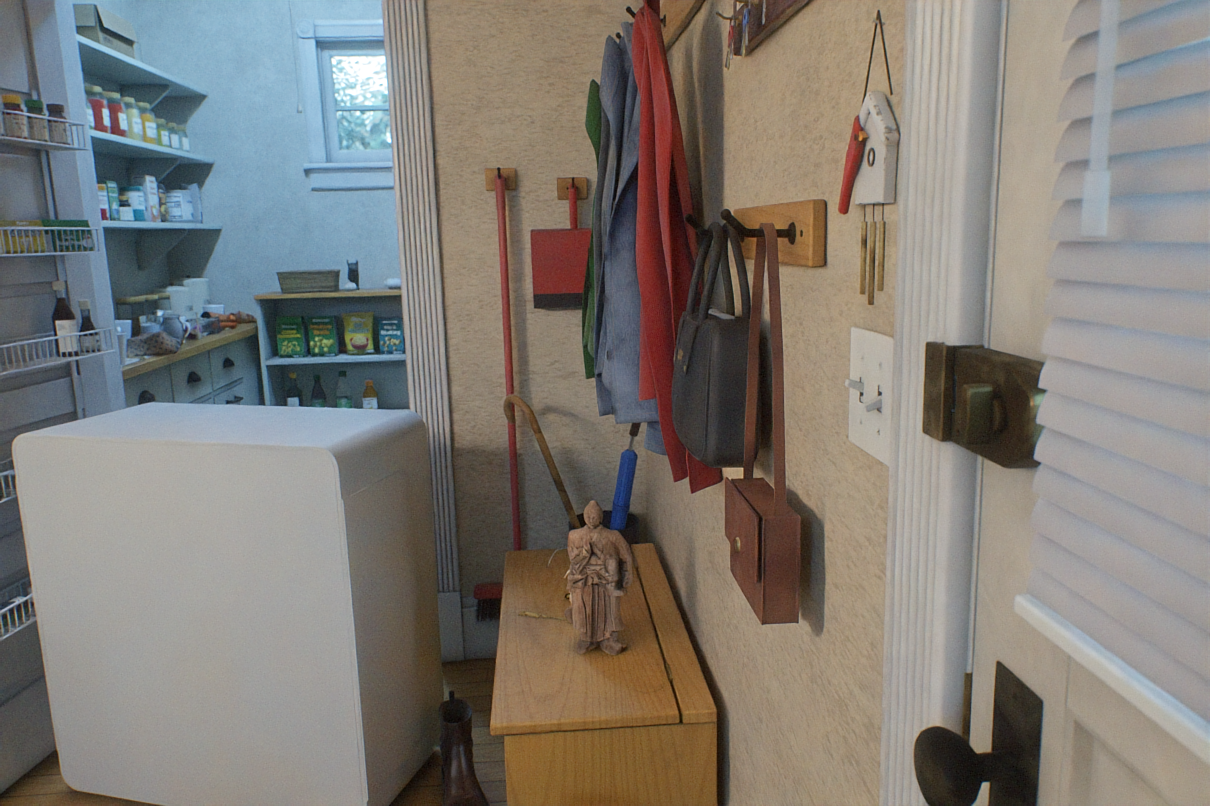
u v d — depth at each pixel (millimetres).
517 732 1560
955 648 674
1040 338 559
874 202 788
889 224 789
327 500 1820
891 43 769
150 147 3561
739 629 1486
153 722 2063
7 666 2199
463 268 2600
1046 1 539
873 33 790
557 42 2506
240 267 4381
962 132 606
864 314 857
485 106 2522
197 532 1926
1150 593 430
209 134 4259
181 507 1925
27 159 2277
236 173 4300
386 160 4418
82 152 2555
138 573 1992
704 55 1580
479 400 2674
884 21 782
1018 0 569
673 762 1600
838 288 928
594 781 1595
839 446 945
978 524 652
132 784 2117
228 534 1904
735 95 1356
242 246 4364
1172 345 414
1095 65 456
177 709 2035
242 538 1896
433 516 2710
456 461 2703
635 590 2116
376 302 4433
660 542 2476
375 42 4300
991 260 616
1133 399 437
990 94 600
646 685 1673
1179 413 407
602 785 1598
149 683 2044
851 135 811
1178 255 407
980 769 595
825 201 950
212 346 3603
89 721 2117
